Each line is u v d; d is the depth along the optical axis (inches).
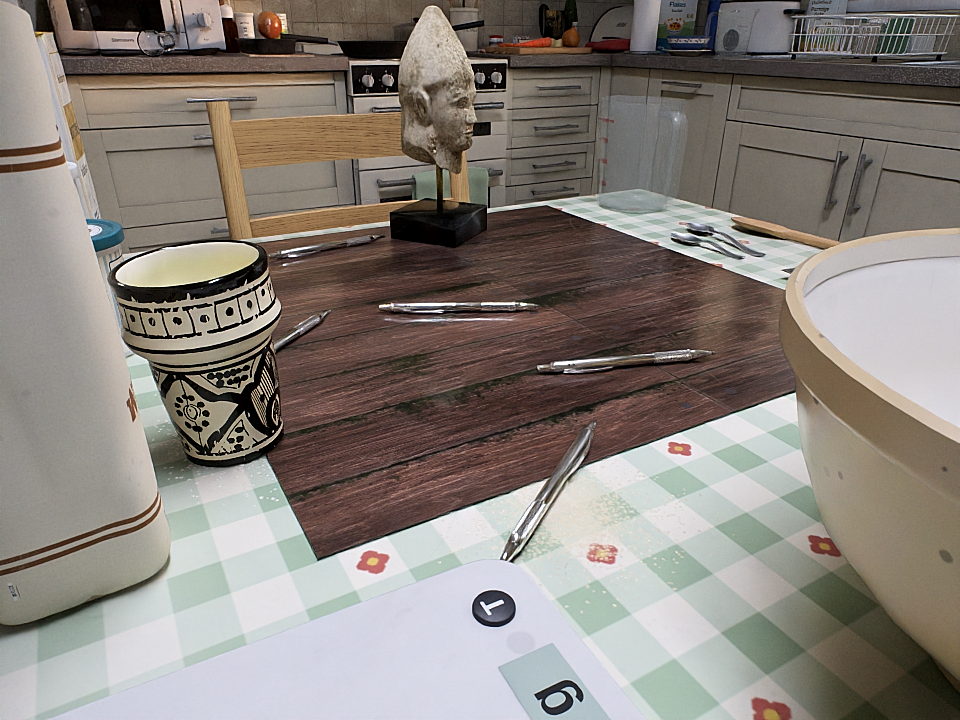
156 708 9.21
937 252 13.29
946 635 7.82
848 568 12.73
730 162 91.21
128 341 13.78
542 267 28.53
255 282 14.03
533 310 24.11
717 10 109.19
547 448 16.11
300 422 17.09
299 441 16.30
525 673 9.71
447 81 28.64
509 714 9.15
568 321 23.21
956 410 13.63
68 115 24.08
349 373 19.55
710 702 10.17
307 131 38.27
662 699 10.20
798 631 11.39
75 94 73.87
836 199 79.42
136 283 14.72
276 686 9.52
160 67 75.43
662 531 13.61
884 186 74.69
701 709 10.06
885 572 8.35
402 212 31.69
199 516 13.92
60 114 23.40
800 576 12.53
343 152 39.72
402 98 29.57
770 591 12.19
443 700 9.33
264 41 81.06
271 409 15.59
